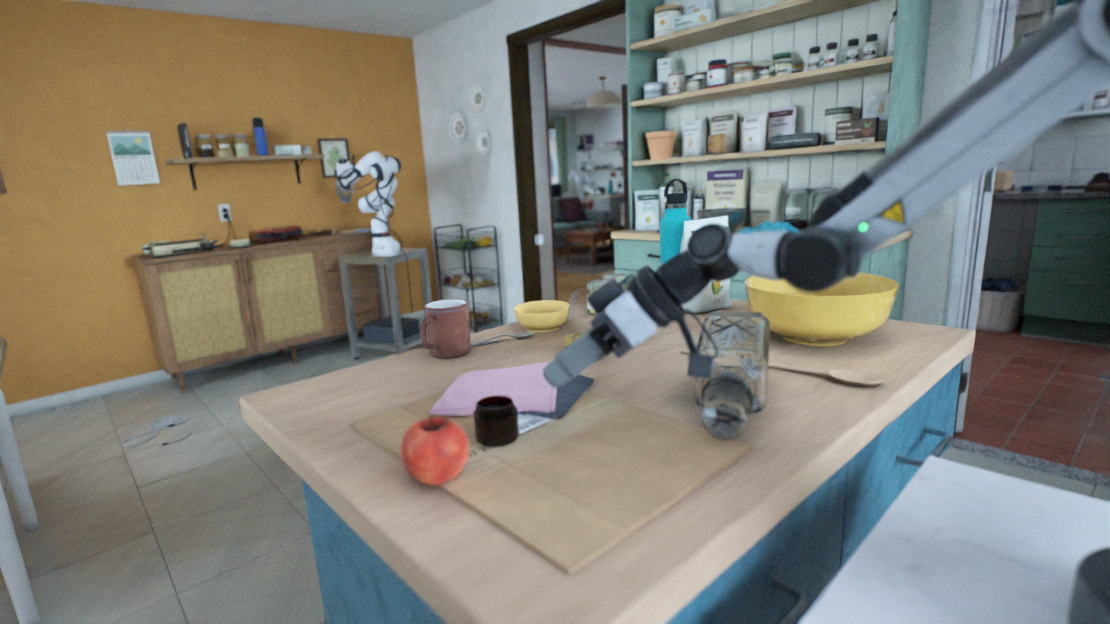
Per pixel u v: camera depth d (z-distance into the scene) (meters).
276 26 4.102
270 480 2.486
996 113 0.423
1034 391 2.848
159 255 3.496
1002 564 0.509
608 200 10.403
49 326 3.513
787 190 2.553
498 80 4.063
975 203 2.180
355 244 4.229
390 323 4.083
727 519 0.519
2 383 3.408
